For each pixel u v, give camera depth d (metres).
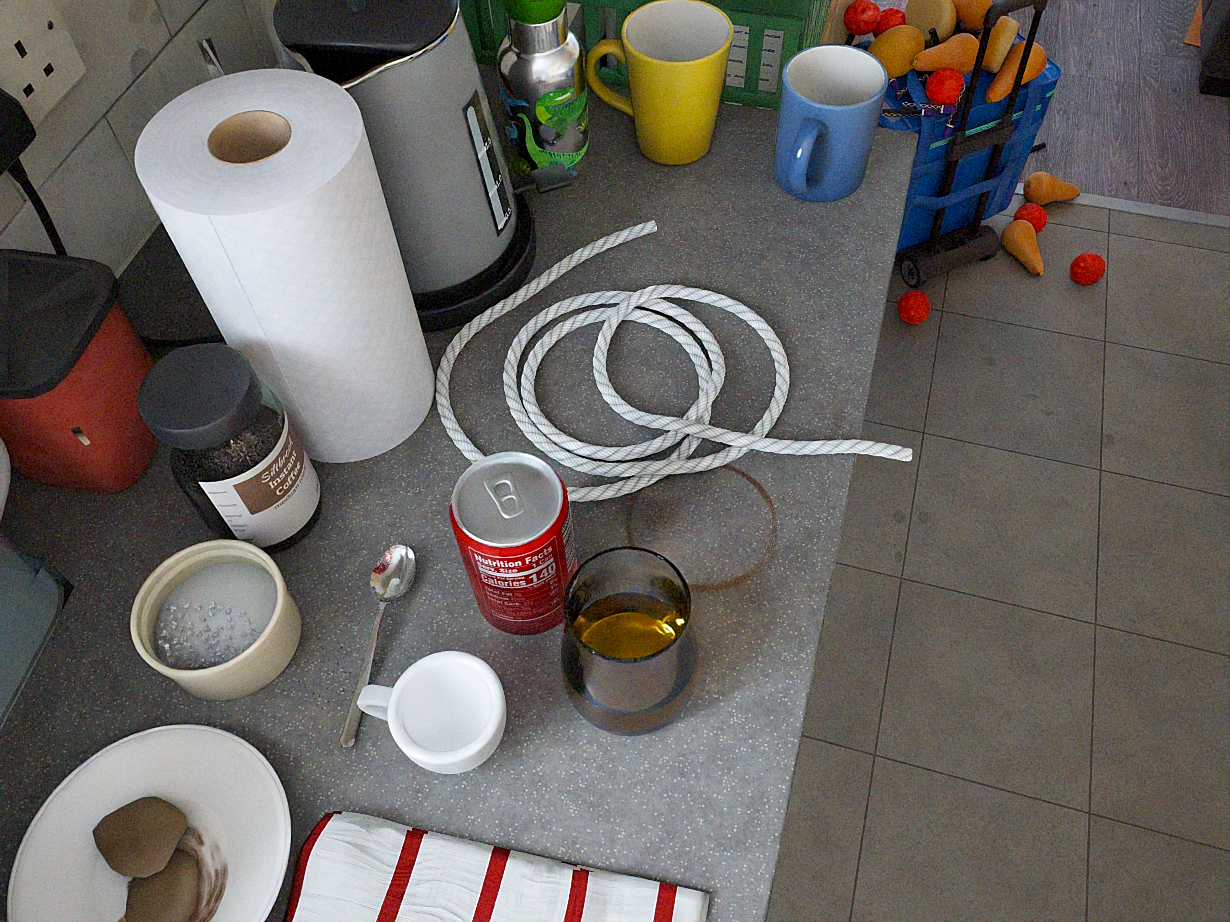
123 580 0.664
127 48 0.776
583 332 0.773
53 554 0.677
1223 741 1.493
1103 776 1.469
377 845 0.552
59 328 0.617
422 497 0.693
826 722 1.526
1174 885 1.385
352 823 0.555
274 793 0.564
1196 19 2.474
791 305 0.782
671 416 0.726
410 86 0.636
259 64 0.942
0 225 0.698
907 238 1.959
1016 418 1.829
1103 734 1.504
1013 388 1.868
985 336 1.939
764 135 0.896
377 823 0.558
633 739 0.595
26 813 0.581
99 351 0.637
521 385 0.746
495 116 0.921
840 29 1.869
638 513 0.681
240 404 0.565
